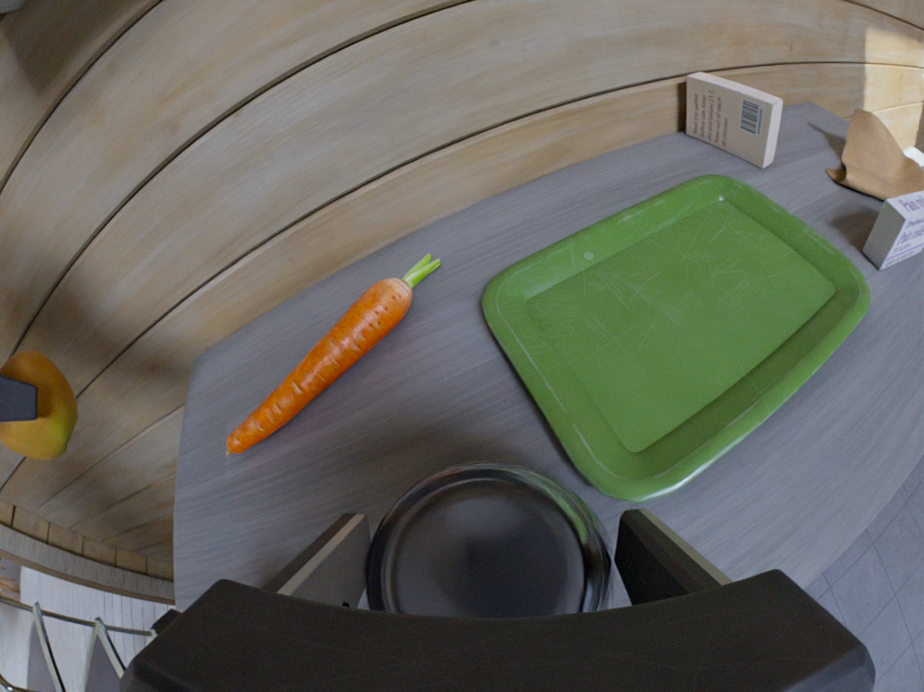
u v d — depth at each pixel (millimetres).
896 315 145
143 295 275
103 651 538
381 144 270
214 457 259
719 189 246
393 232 337
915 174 169
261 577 188
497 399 216
